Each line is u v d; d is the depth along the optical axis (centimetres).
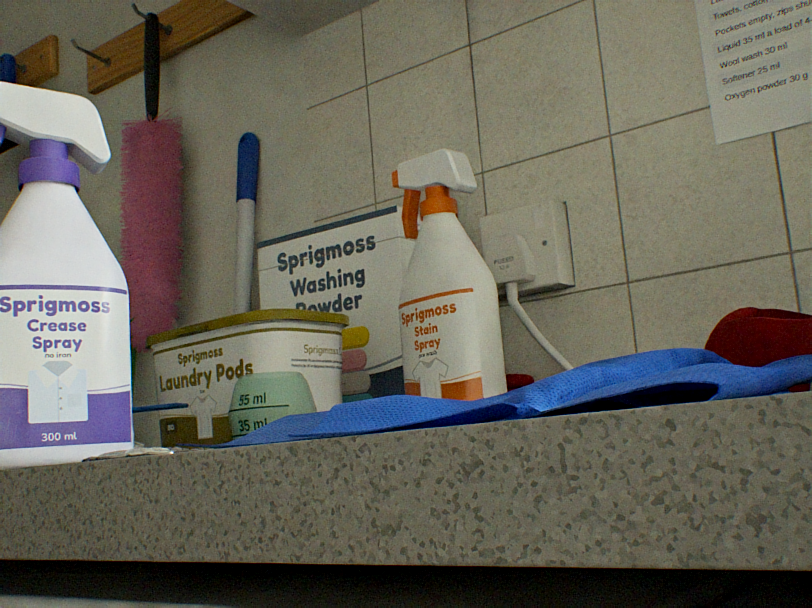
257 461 29.3
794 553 19.2
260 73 122.0
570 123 91.9
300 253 94.7
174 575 46.6
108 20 145.0
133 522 32.9
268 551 28.6
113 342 49.1
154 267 120.0
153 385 130.3
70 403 47.1
